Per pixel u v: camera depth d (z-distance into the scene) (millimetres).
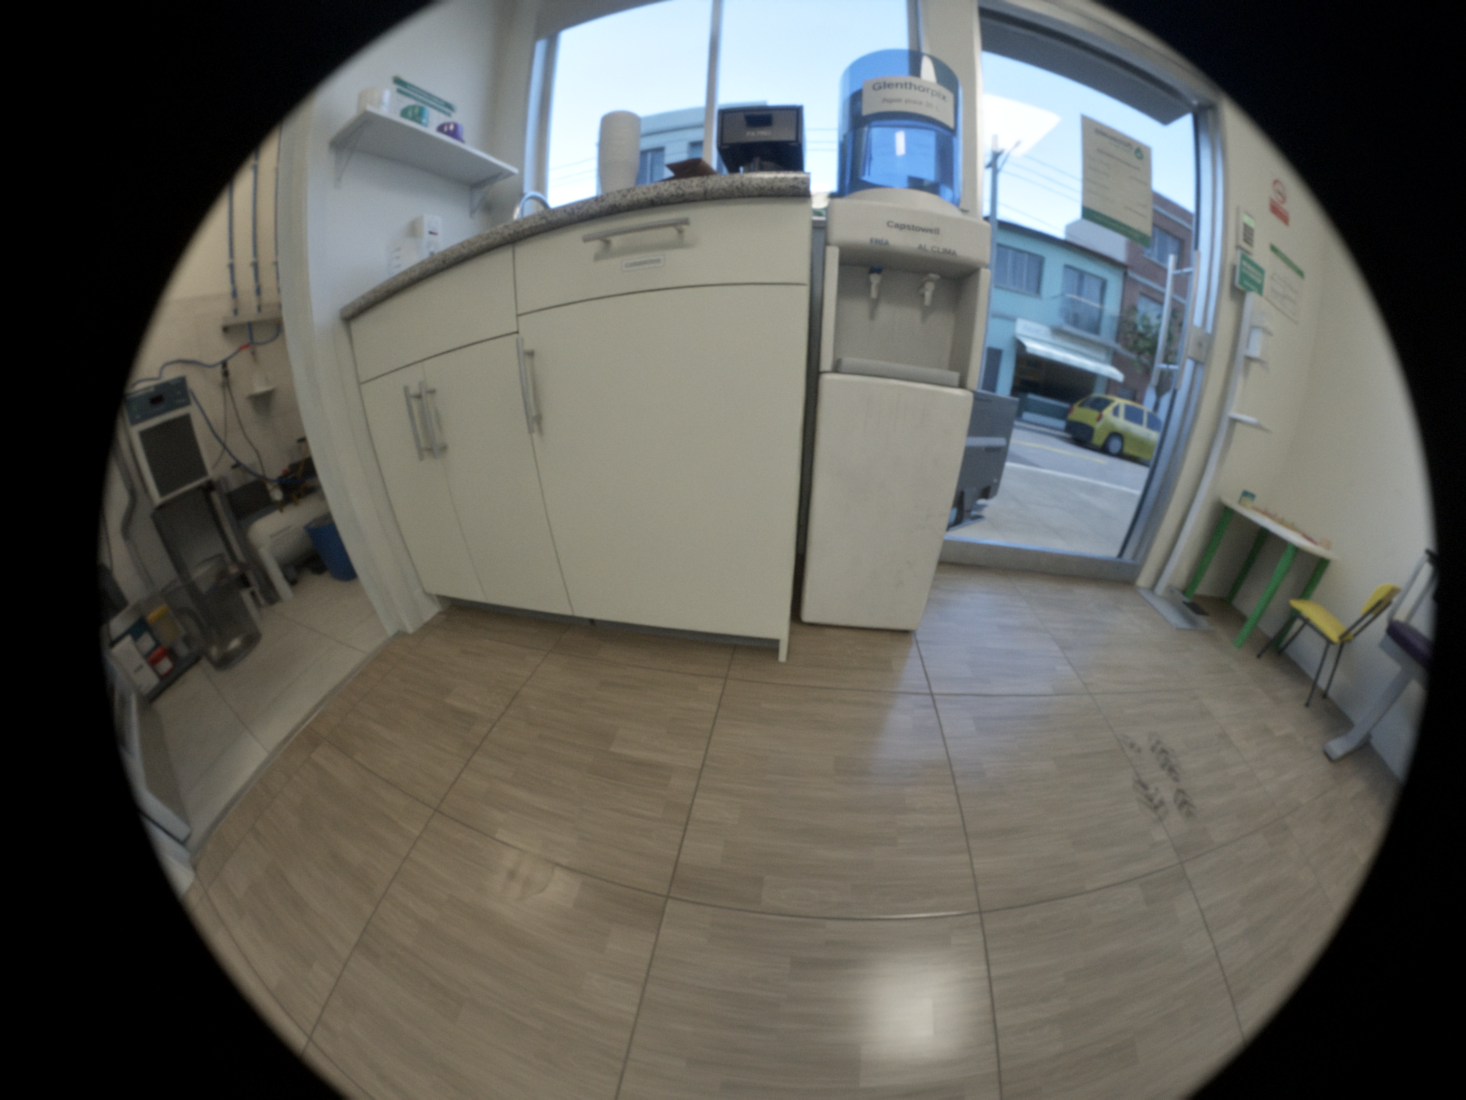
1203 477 860
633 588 760
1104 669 786
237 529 660
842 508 770
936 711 712
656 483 634
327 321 411
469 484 671
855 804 546
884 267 600
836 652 871
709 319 485
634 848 467
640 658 831
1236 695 622
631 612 795
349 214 336
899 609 884
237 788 290
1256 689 621
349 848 330
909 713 711
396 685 663
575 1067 193
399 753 518
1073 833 446
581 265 443
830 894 421
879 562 825
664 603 771
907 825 508
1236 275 487
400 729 565
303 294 334
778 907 406
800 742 655
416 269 405
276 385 814
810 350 968
